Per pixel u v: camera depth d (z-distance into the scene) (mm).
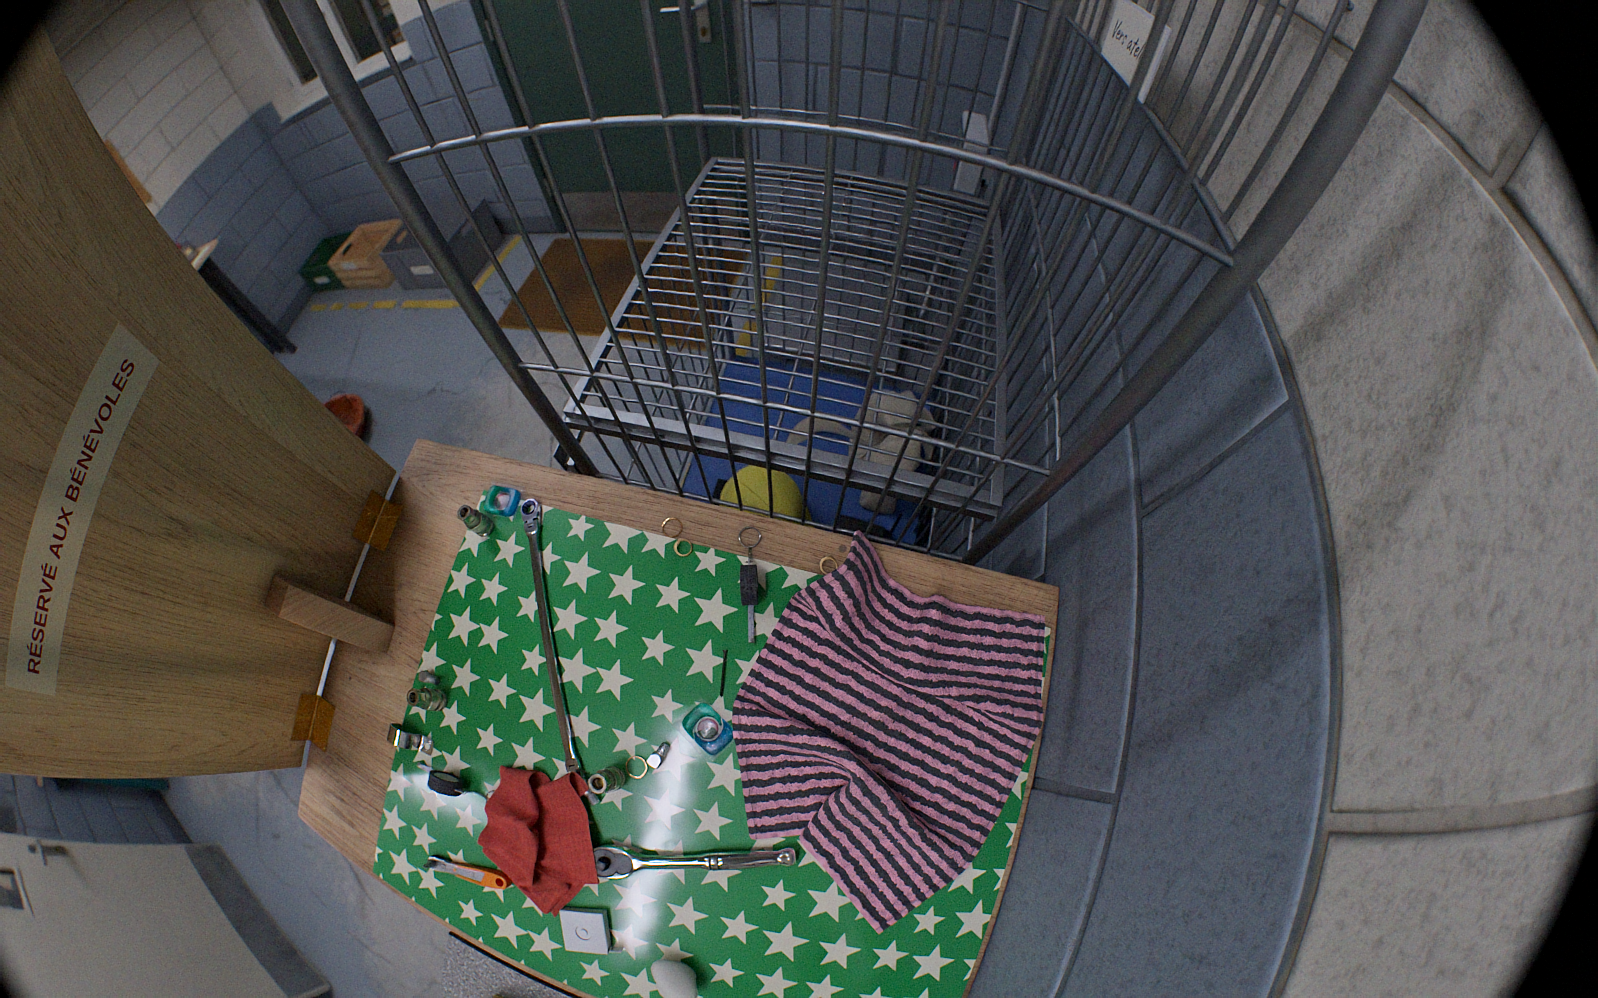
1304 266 174
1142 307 413
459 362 1846
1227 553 260
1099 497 480
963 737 474
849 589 486
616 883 438
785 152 1521
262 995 634
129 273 135
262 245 1698
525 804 453
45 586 101
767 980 395
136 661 206
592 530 575
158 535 233
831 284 1774
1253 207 216
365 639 494
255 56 853
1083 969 246
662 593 546
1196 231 302
